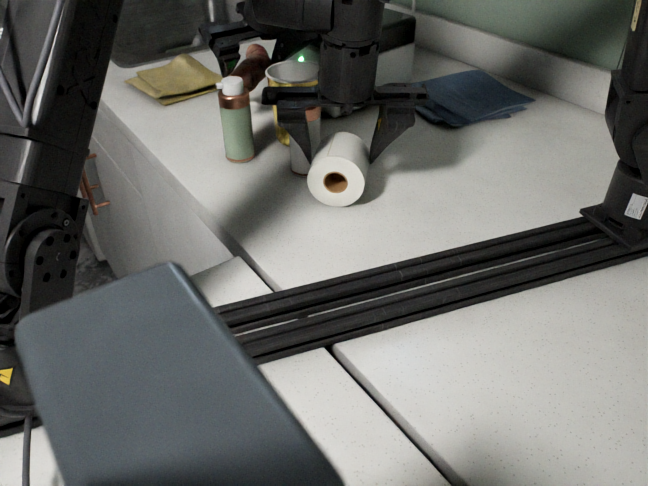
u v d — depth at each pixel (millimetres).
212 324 151
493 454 372
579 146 726
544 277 504
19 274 328
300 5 472
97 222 1645
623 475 359
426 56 1014
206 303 159
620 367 431
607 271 523
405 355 442
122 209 1195
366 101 564
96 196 1462
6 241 317
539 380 421
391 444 379
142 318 153
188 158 710
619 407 401
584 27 792
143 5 1375
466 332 462
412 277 497
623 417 394
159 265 172
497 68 928
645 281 511
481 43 937
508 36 903
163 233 938
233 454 119
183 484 114
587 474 360
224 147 733
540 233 543
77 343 145
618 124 463
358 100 537
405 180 661
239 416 127
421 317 471
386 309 456
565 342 452
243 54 1033
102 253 1877
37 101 326
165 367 139
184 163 699
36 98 326
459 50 982
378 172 676
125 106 845
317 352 446
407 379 423
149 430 124
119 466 117
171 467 117
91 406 129
